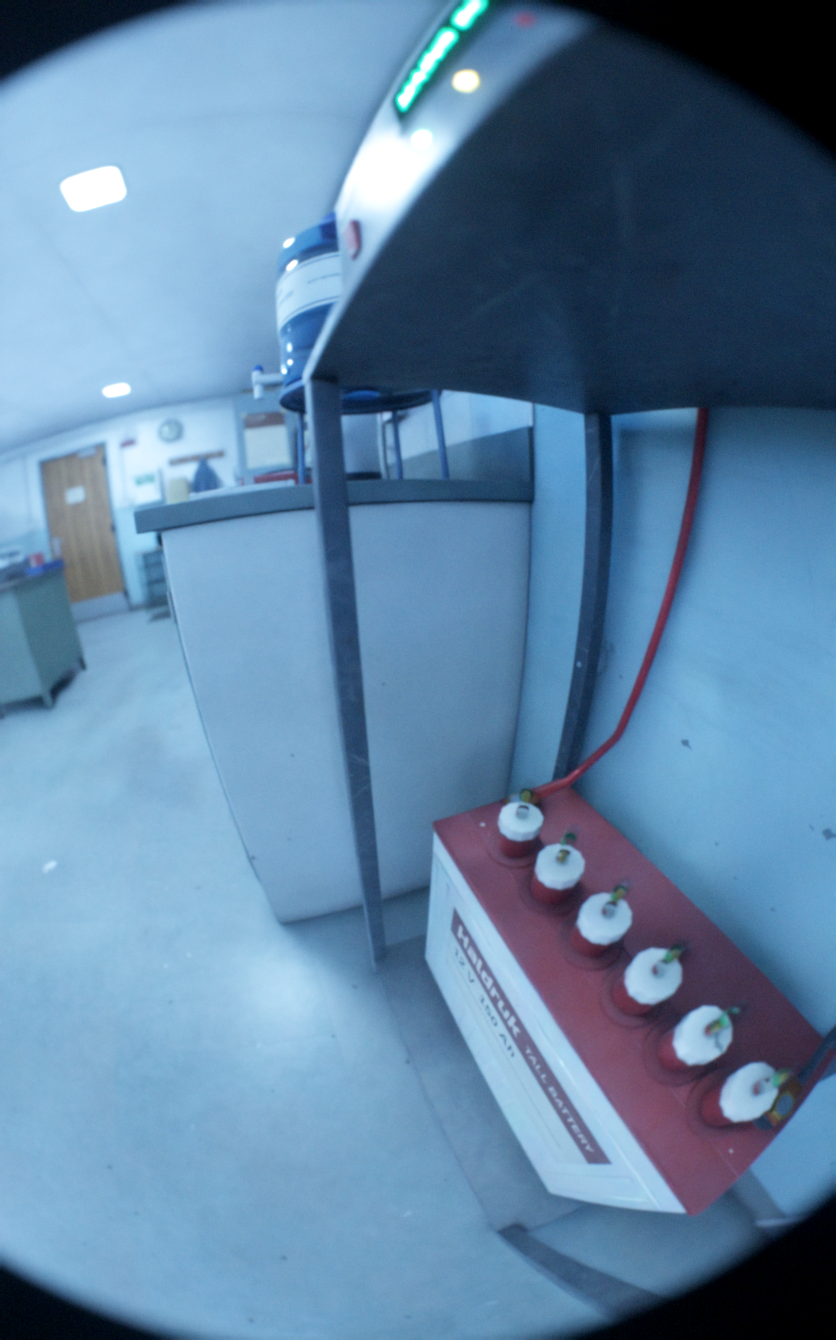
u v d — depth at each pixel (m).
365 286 0.127
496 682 0.661
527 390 0.292
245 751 0.575
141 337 1.763
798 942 0.178
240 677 0.531
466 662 0.627
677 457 0.294
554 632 0.571
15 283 0.694
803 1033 0.091
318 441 0.283
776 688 0.242
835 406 0.102
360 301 0.142
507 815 0.378
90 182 0.356
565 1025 0.204
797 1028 0.099
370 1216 0.185
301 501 0.456
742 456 0.222
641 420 0.318
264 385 0.500
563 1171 0.154
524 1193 0.170
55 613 2.015
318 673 0.562
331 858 0.714
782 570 0.218
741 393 0.165
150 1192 0.165
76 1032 0.433
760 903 0.240
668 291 0.087
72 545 3.590
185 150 0.380
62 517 3.429
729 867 0.290
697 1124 0.079
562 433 0.443
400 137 0.060
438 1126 0.341
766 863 0.243
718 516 0.271
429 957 0.569
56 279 0.830
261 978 0.633
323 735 0.603
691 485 0.278
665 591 0.345
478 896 0.344
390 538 0.516
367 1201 0.213
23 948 0.581
